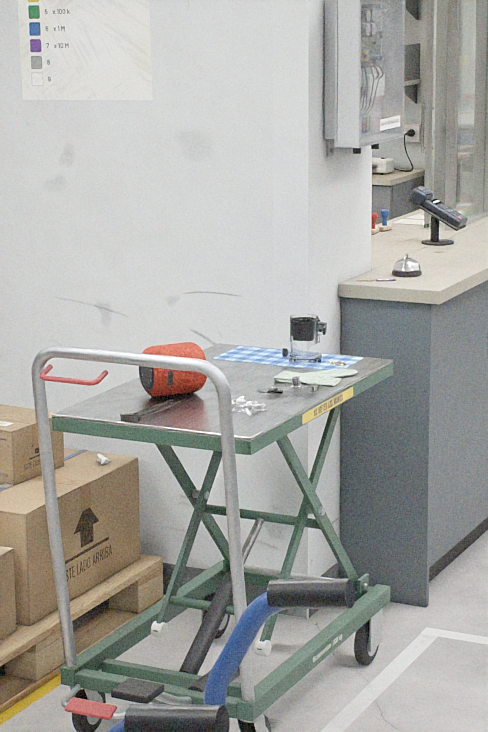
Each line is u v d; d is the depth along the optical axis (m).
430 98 5.792
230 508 3.758
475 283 5.054
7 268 5.144
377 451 4.983
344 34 4.618
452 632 4.823
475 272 5.063
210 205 4.809
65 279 5.064
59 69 4.930
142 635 4.397
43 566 4.538
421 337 4.853
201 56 4.730
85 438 5.145
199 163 4.798
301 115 4.637
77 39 4.885
